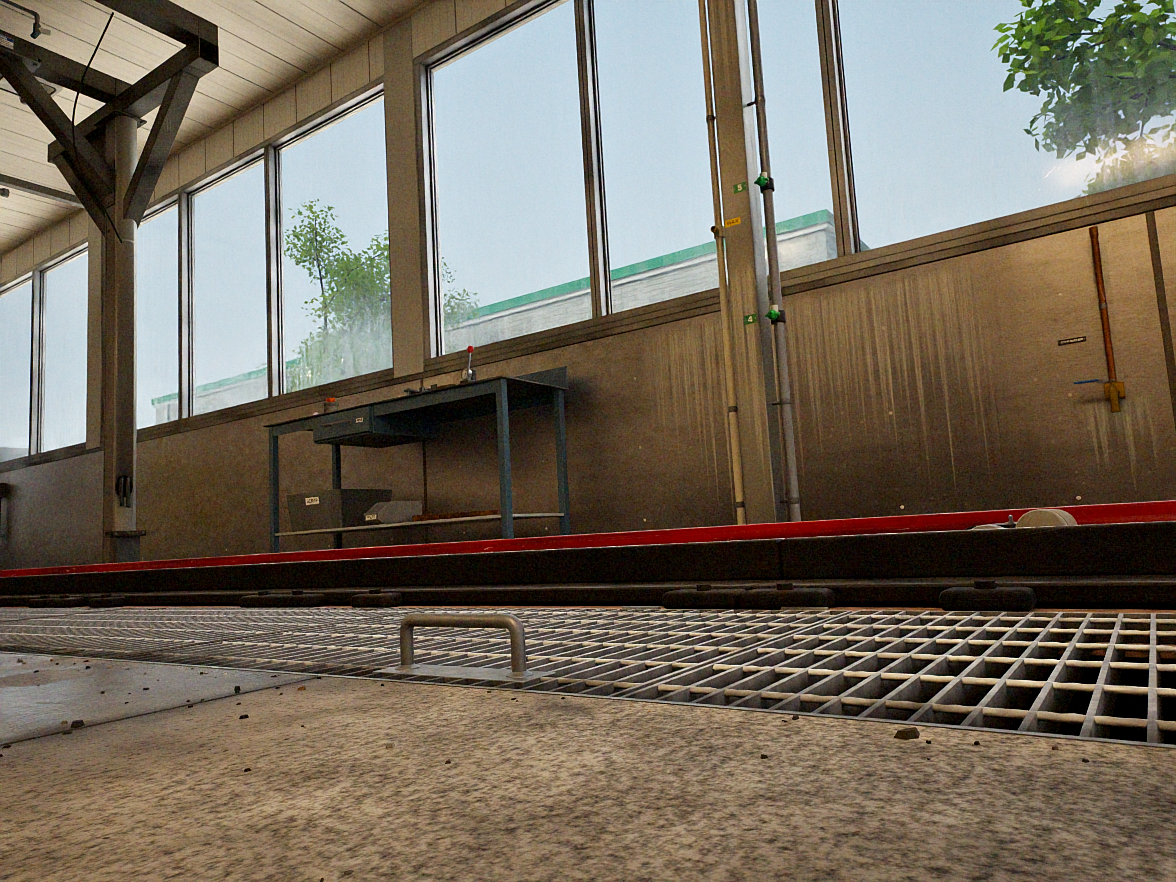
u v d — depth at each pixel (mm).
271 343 5979
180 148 6871
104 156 5454
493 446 4643
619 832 336
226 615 1756
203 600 2199
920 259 3339
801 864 295
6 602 2927
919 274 3339
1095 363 2966
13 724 658
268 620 1541
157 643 1252
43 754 544
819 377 3555
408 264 5145
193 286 6845
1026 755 413
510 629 739
